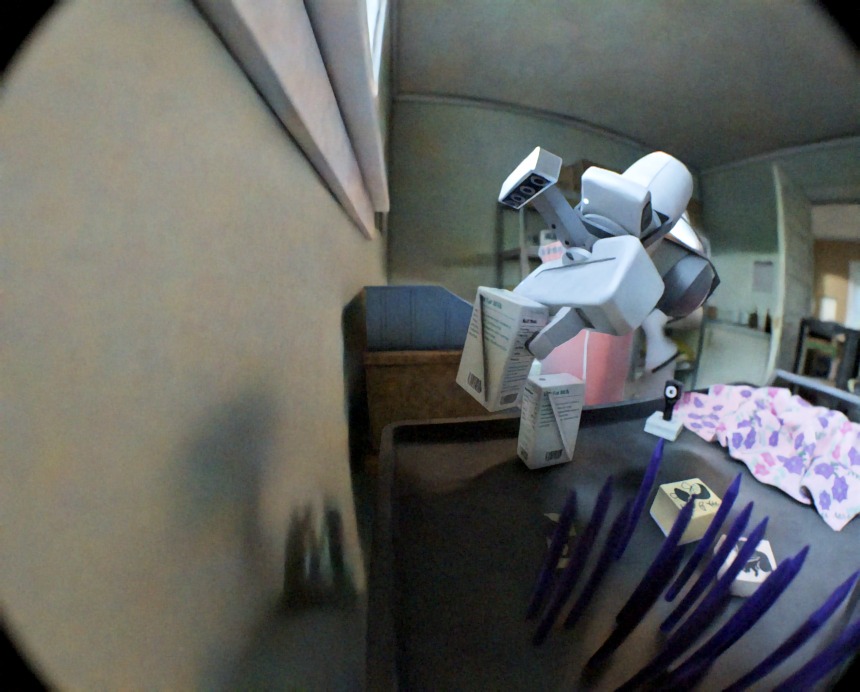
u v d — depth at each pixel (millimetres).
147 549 56
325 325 353
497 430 390
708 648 55
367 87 231
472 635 129
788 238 931
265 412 178
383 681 82
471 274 2015
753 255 1633
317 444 294
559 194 240
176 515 78
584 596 116
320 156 238
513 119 1787
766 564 93
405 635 129
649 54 860
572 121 1802
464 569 184
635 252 173
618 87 1258
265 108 137
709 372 1877
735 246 1819
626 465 300
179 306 94
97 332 51
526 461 320
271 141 159
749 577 92
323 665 169
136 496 59
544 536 212
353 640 287
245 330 155
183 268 95
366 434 700
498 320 252
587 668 94
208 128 89
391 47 1091
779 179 828
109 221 50
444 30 1002
